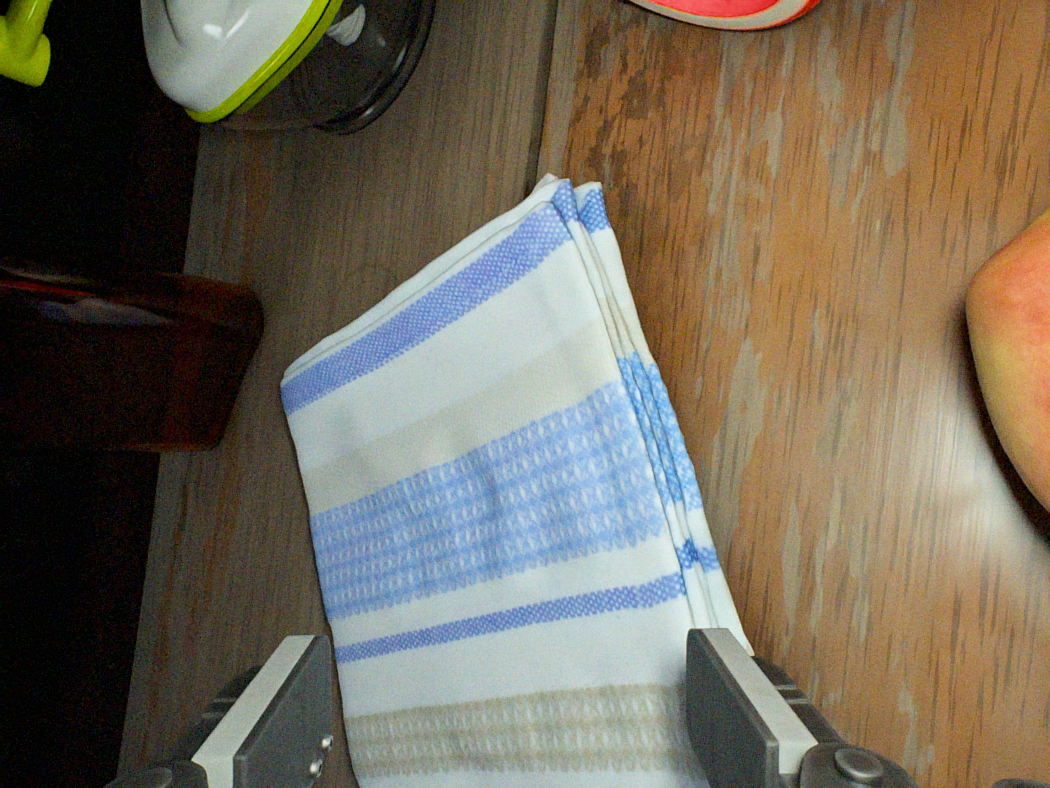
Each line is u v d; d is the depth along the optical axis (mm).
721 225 183
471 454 213
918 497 149
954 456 146
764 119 178
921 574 148
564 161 218
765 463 171
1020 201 142
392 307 231
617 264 192
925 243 152
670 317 190
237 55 226
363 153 284
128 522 2200
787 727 86
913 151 155
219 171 363
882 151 159
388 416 240
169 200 2197
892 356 155
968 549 143
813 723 94
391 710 228
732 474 176
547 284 192
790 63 175
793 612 164
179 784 74
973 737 140
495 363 209
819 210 167
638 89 203
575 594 186
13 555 2799
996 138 146
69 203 2687
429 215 255
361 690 238
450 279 211
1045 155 140
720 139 185
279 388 310
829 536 160
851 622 156
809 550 162
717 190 184
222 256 353
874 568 153
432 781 215
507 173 232
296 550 292
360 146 286
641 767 167
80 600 2375
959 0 152
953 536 145
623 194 203
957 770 142
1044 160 140
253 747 82
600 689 180
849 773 74
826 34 170
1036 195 141
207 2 216
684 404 186
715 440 179
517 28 235
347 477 253
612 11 211
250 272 334
